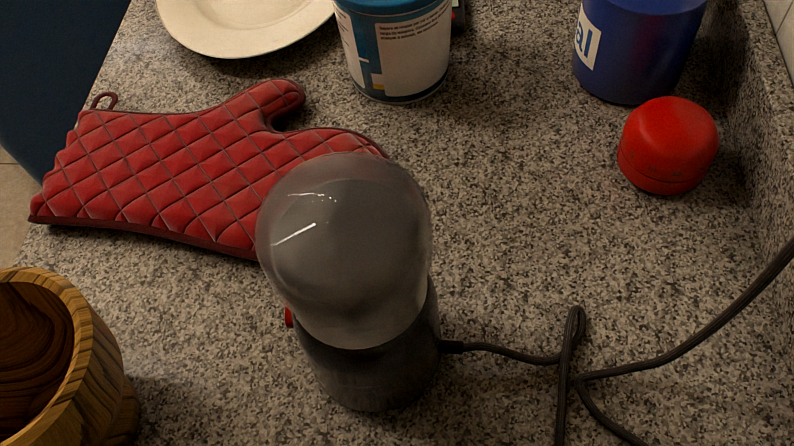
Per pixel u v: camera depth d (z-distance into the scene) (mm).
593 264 491
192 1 672
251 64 637
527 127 568
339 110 595
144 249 529
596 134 558
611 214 514
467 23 646
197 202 516
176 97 620
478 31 638
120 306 502
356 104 598
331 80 617
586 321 467
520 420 432
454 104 589
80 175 541
